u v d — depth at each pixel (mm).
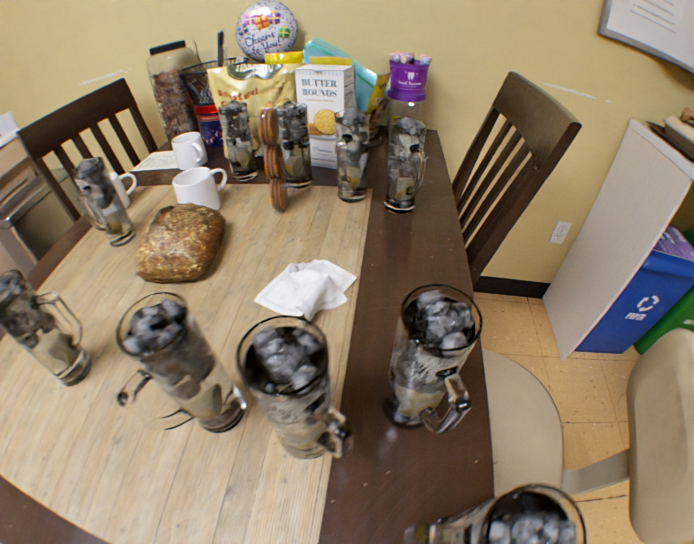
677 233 906
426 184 720
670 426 298
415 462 328
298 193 688
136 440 333
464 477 313
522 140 966
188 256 474
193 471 315
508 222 580
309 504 297
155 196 712
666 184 674
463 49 792
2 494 255
